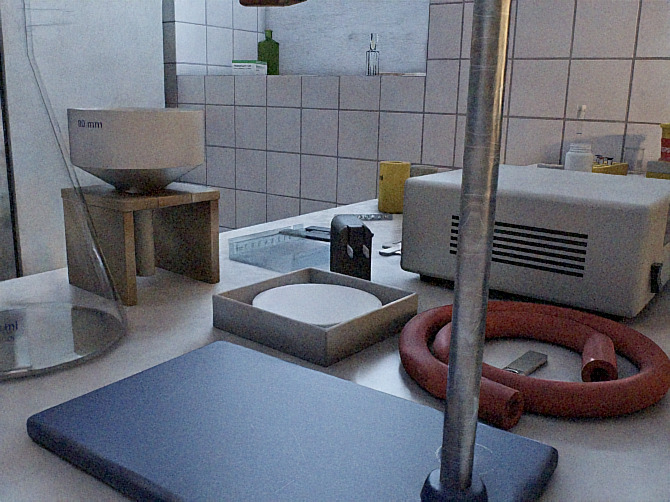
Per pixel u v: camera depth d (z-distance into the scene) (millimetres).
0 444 293
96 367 378
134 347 409
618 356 413
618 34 1522
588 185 534
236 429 289
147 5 2233
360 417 303
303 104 2099
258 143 2241
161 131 474
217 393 324
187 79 2387
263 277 572
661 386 341
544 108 1656
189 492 242
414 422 299
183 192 515
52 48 1973
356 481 252
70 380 360
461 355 223
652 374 344
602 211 456
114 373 371
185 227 558
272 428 291
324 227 774
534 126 1679
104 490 261
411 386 364
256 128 2234
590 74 1576
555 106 1639
